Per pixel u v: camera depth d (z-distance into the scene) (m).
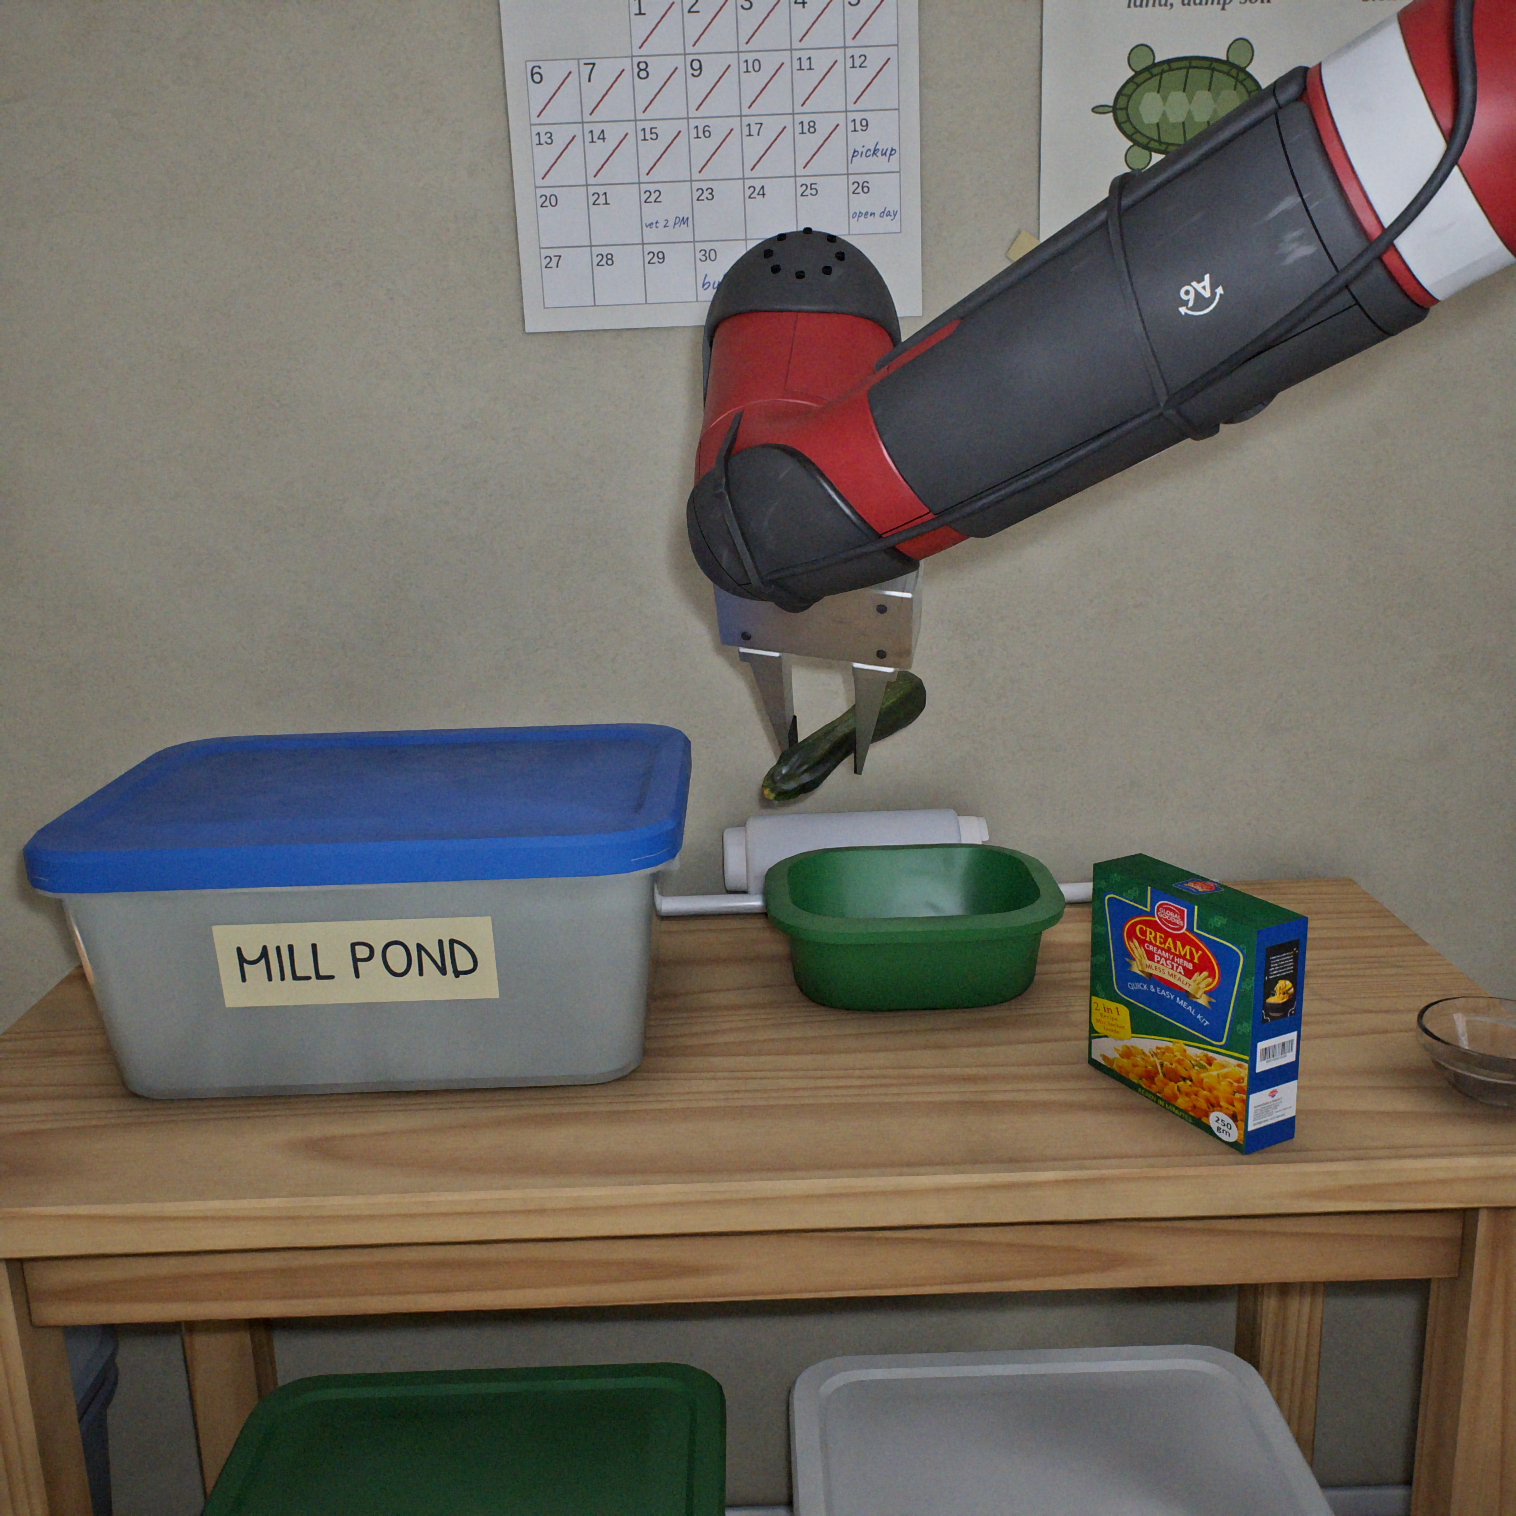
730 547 0.648
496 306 1.143
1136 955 0.871
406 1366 1.375
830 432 0.598
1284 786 1.247
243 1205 0.803
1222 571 1.201
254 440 1.165
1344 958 1.075
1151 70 1.105
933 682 1.221
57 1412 0.905
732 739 1.230
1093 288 0.520
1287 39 1.101
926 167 1.122
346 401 1.159
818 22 1.094
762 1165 0.822
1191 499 1.186
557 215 1.125
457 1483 1.122
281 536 1.184
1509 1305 0.866
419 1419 1.191
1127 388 0.527
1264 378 0.519
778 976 1.074
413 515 1.181
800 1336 1.373
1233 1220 0.869
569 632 1.206
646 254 1.132
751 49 1.098
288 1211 0.804
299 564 1.190
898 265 1.137
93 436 1.163
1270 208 0.481
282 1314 0.876
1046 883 1.038
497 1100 0.905
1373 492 1.187
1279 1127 0.825
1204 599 1.206
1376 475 1.183
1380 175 0.464
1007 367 0.543
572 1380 1.228
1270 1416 1.162
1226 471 1.181
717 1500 1.094
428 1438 1.170
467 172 1.118
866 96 1.107
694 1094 0.904
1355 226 0.472
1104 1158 0.818
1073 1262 0.874
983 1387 1.212
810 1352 1.377
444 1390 1.225
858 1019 1.000
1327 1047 0.939
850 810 1.247
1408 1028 0.962
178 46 1.095
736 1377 1.383
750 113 1.109
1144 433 0.544
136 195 1.120
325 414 1.161
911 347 0.585
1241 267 0.491
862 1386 1.217
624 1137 0.856
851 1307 1.366
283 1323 1.362
